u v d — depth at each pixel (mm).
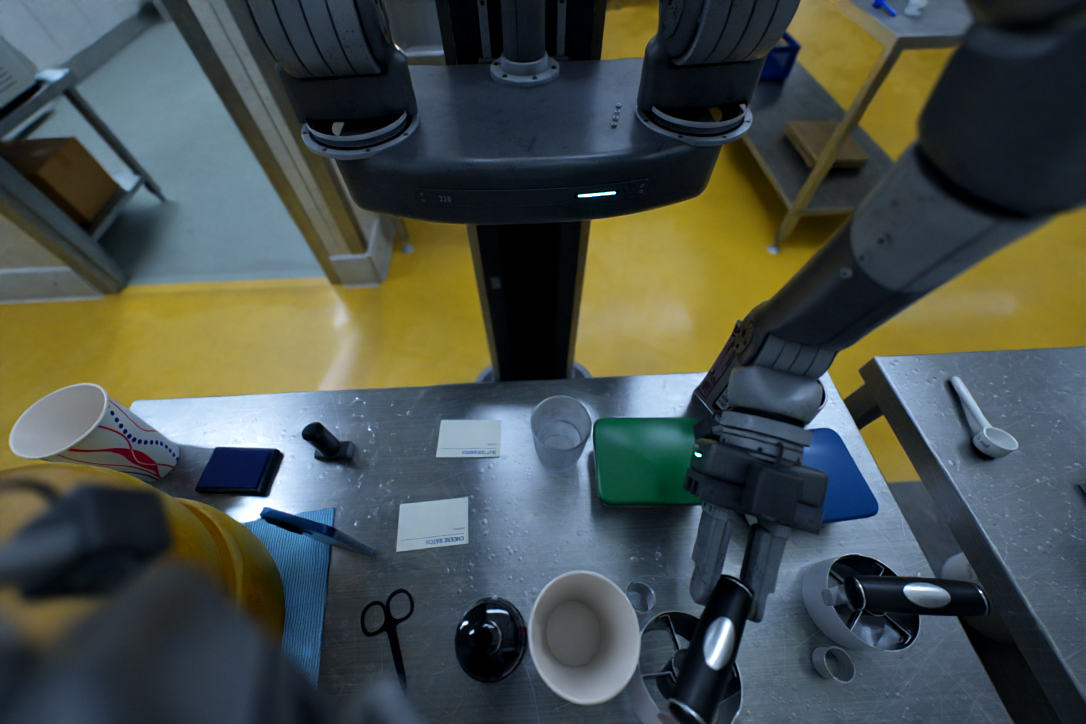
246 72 1203
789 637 434
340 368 1657
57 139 1881
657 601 453
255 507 514
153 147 2605
